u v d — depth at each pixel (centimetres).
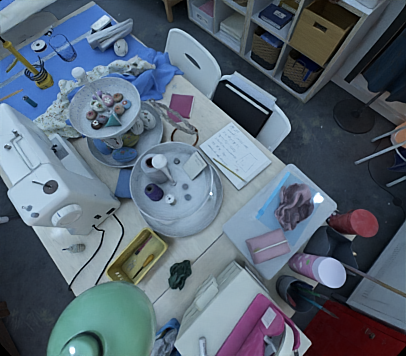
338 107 173.2
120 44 97.5
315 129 169.0
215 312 48.6
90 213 64.4
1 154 53.3
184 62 109.1
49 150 60.6
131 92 72.7
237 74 89.3
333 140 165.4
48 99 94.9
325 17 146.0
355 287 118.8
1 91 97.2
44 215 49.0
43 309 131.7
